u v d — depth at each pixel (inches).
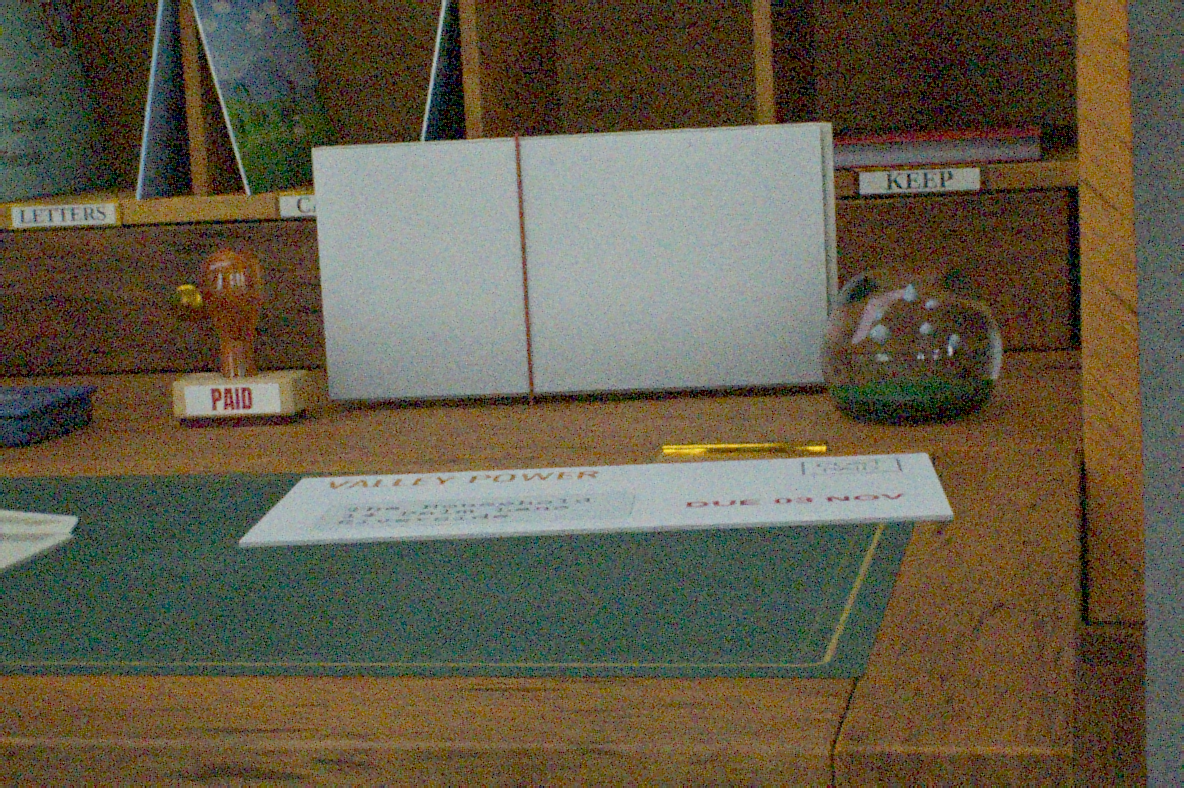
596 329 38.44
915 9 48.16
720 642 22.80
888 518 27.95
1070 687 20.73
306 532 28.83
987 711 20.09
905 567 25.62
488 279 38.51
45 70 49.44
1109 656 32.14
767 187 37.78
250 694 21.89
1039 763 19.01
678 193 37.95
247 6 46.67
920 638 22.61
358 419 38.23
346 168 38.49
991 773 19.10
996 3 47.81
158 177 45.43
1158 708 50.56
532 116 47.51
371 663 22.71
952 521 27.87
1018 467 31.03
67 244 45.30
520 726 20.39
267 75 46.82
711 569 25.95
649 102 49.57
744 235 37.94
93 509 31.49
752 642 22.73
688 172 37.88
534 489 30.84
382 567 26.95
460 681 21.95
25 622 25.19
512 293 38.50
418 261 38.60
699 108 49.38
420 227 38.51
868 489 29.64
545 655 22.66
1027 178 41.46
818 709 20.42
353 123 50.96
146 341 45.28
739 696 20.95
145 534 29.60
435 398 39.01
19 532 29.71
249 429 37.79
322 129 49.27
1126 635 32.05
